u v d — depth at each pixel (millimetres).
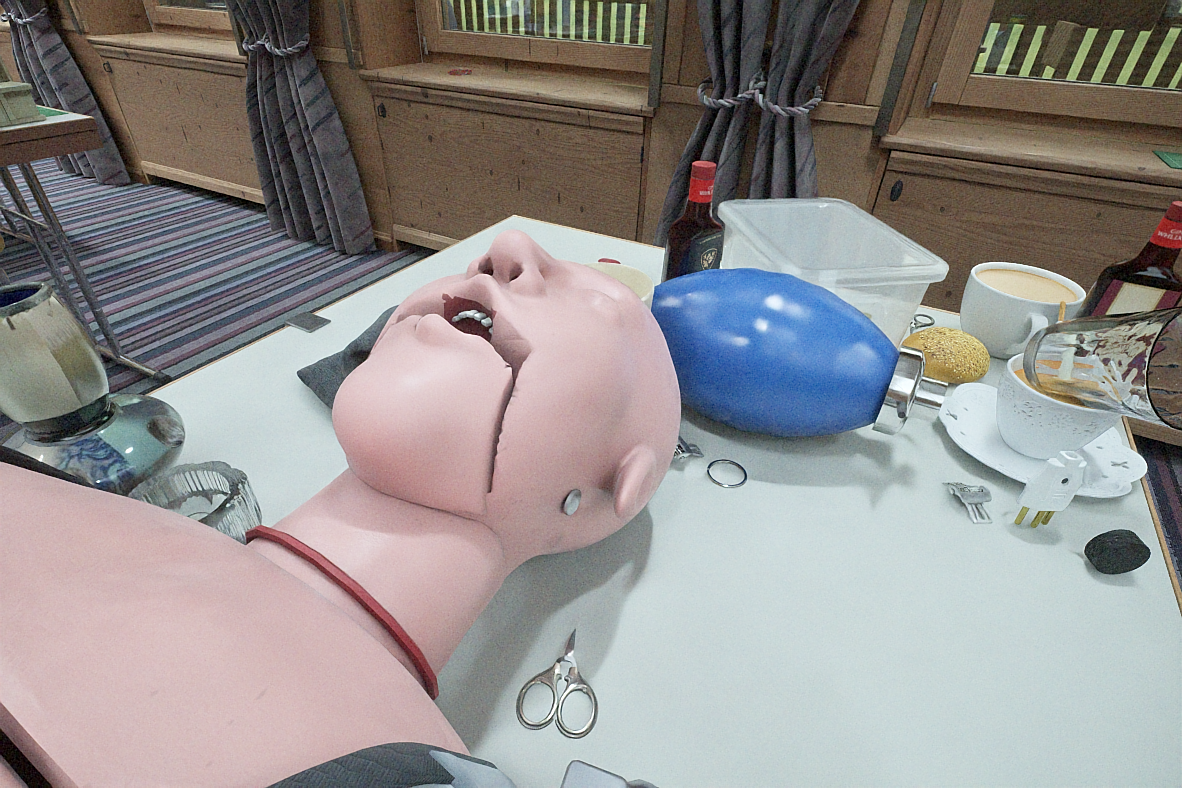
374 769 119
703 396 453
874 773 284
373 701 151
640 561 383
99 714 114
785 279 442
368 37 2211
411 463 223
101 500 189
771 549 394
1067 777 285
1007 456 470
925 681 322
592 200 2066
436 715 172
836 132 1605
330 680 146
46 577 145
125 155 3350
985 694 317
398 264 2567
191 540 190
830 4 1428
